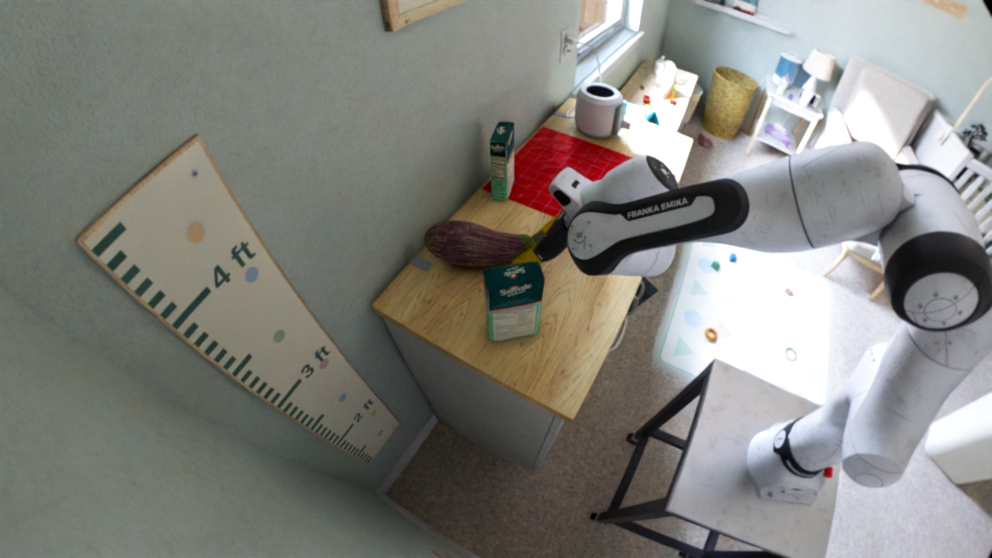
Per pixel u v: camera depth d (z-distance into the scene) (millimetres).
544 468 1390
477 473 1394
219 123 366
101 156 258
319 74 457
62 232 246
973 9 1005
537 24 884
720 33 2302
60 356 232
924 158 1603
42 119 193
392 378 1050
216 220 409
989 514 839
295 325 618
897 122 1654
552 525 1254
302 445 782
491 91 858
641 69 2061
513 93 951
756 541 559
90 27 195
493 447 1308
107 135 255
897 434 307
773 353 1565
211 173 376
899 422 306
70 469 146
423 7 527
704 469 670
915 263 207
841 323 1620
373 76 543
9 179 184
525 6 796
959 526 864
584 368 687
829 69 1810
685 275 1874
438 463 1423
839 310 1669
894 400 314
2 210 186
